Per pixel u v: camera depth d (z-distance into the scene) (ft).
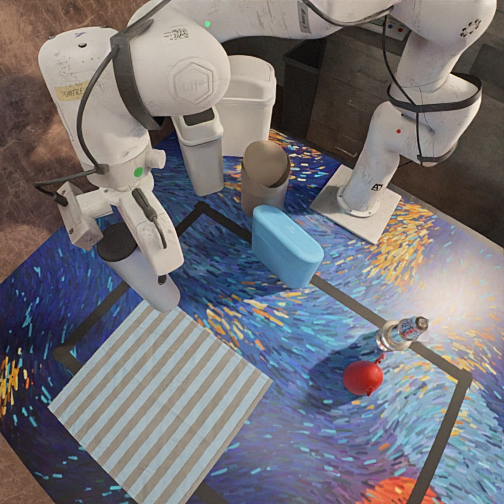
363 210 2.588
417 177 4.531
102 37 0.647
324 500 1.641
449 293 2.292
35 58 1.678
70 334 2.161
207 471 1.732
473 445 1.745
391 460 1.736
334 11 0.751
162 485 1.688
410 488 1.647
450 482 1.646
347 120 4.635
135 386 1.986
